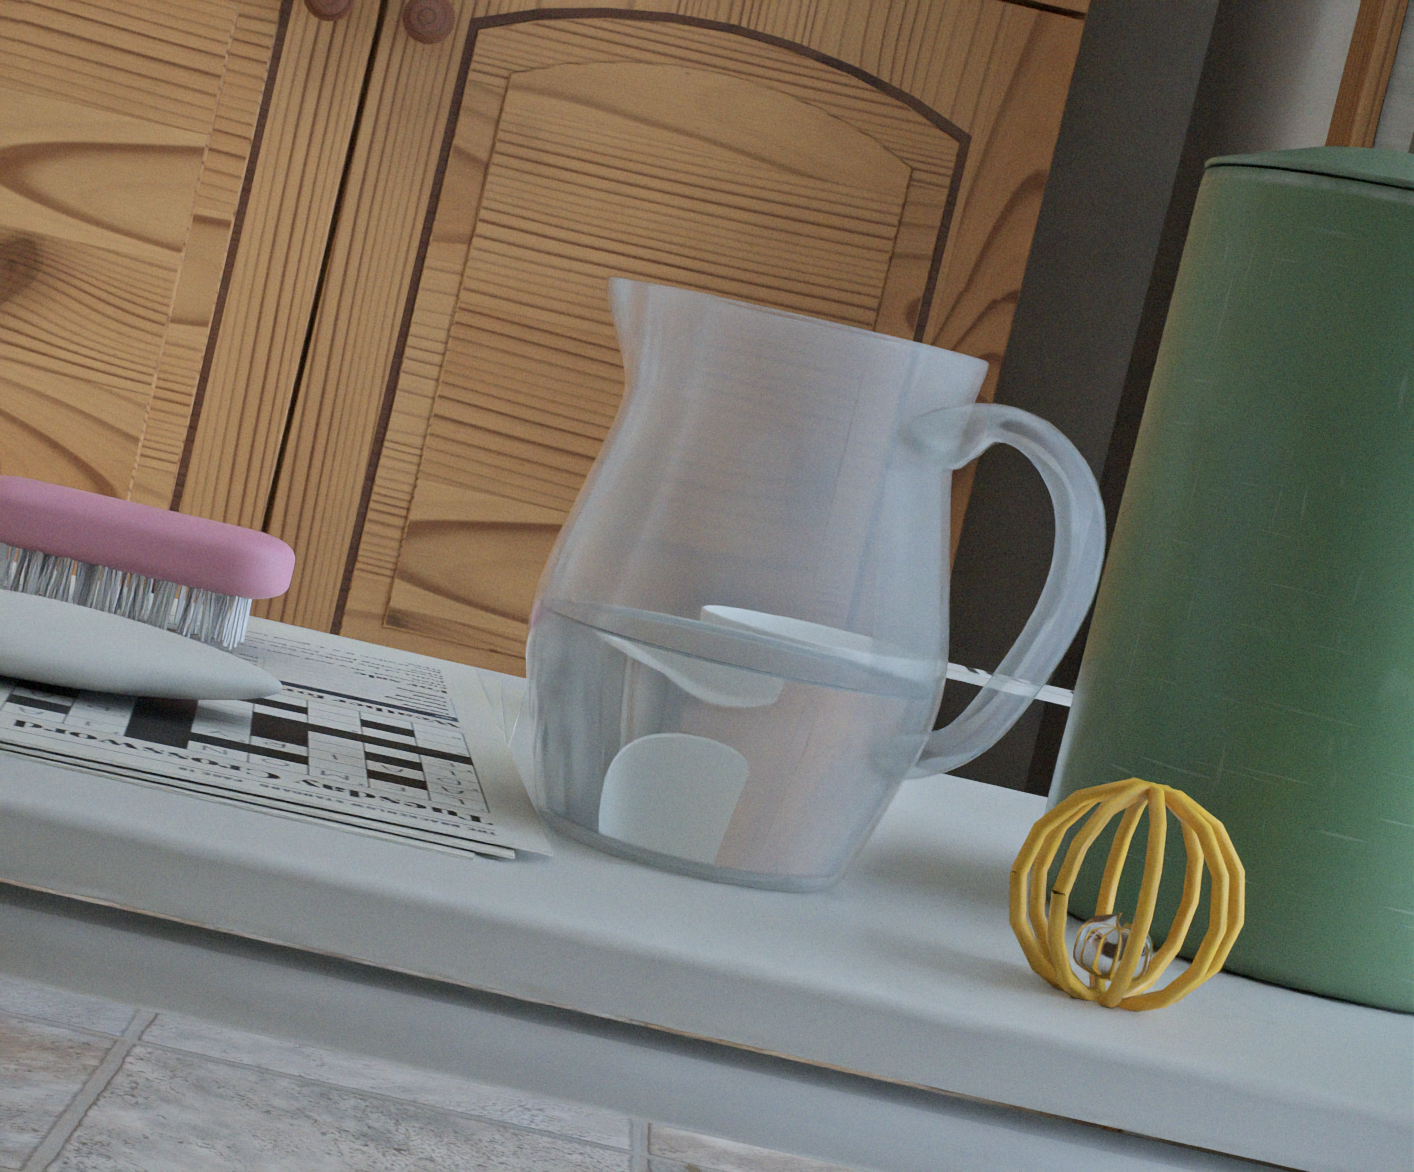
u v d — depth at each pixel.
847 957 0.562
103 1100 1.452
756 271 2.075
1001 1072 0.536
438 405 2.078
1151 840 0.562
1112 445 2.537
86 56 2.057
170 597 0.760
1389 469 0.630
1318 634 0.634
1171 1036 0.558
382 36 2.063
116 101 2.059
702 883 0.604
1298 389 0.638
